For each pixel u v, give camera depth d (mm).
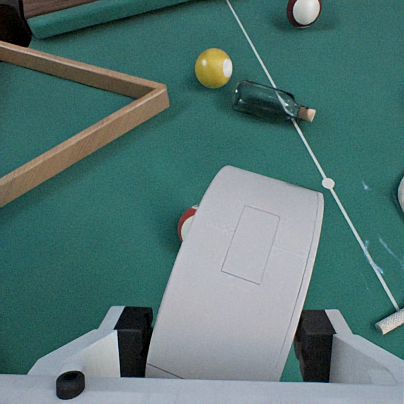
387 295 350
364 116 458
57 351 103
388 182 410
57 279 384
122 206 422
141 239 399
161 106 479
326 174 421
